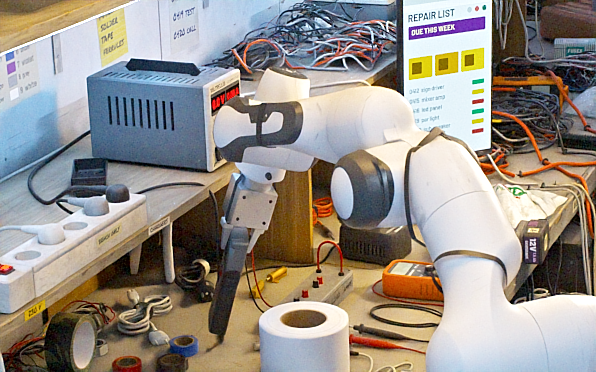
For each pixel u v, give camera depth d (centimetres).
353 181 198.8
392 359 260.9
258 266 305.0
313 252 305.1
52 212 245.8
